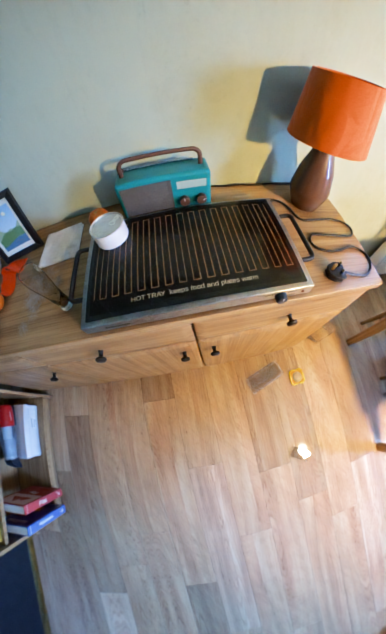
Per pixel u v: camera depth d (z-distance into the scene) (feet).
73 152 1.267
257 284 1.324
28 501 1.906
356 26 0.634
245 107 1.260
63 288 1.501
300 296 1.472
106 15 0.523
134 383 3.766
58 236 1.731
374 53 0.770
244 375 3.852
